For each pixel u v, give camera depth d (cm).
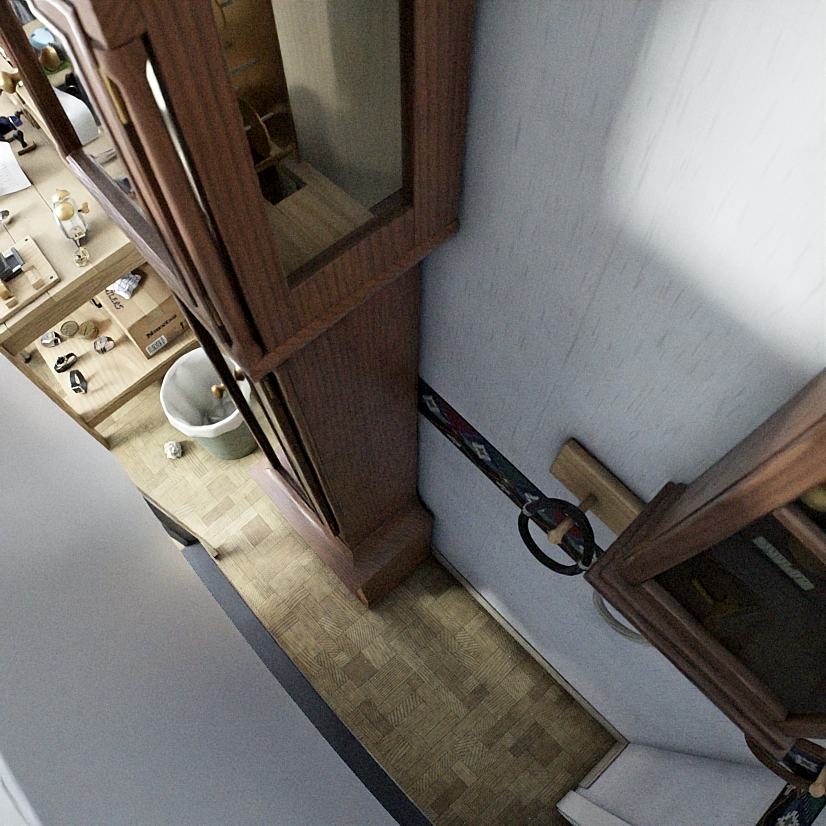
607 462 68.3
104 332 200.6
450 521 144.1
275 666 151.0
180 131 30.4
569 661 145.2
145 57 25.6
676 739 118.3
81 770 29.3
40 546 48.7
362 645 175.1
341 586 182.8
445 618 178.6
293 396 69.6
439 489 132.8
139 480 197.3
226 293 42.1
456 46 40.0
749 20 26.5
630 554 53.0
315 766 78.3
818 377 35.9
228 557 186.4
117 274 156.5
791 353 38.4
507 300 62.9
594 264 48.9
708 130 32.8
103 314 203.9
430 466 126.4
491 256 59.9
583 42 35.3
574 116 40.1
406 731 164.3
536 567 115.2
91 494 80.0
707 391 47.7
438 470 123.8
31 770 25.2
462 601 180.8
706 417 49.8
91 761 31.0
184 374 183.7
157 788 35.5
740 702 48.9
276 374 64.7
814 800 71.0
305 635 176.3
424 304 78.9
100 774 30.7
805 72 26.1
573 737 162.9
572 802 146.0
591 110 38.6
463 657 173.6
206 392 199.7
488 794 156.4
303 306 49.9
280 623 177.8
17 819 22.7
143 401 210.2
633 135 37.4
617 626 82.4
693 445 53.7
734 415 46.8
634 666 108.2
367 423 92.6
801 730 44.0
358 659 173.3
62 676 35.7
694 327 44.4
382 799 136.7
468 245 61.8
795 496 29.0
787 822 72.0
